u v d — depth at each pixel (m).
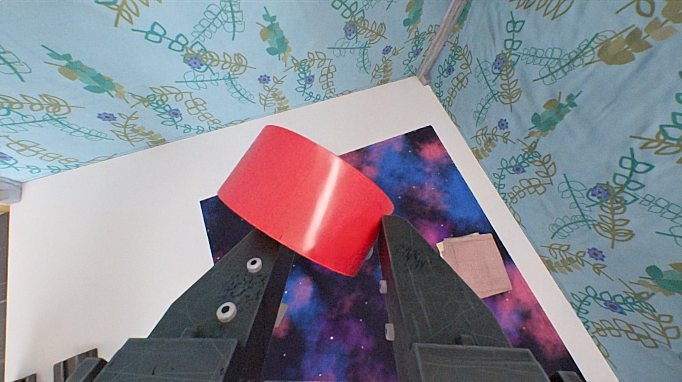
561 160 0.342
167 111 0.380
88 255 0.368
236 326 0.074
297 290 0.375
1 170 0.361
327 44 0.383
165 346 0.063
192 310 0.079
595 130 0.294
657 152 0.251
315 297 0.374
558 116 0.326
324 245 0.105
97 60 0.278
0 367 0.316
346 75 0.466
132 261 0.371
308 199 0.103
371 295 0.383
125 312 0.347
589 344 0.388
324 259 0.106
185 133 0.440
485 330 0.073
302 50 0.375
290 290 0.374
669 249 0.268
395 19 0.390
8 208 0.982
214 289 0.086
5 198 0.369
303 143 0.108
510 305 0.397
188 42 0.299
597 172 0.307
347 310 0.372
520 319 0.390
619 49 0.251
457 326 0.074
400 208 0.439
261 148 0.116
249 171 0.112
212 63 0.336
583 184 0.326
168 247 0.382
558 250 0.393
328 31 0.362
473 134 0.478
